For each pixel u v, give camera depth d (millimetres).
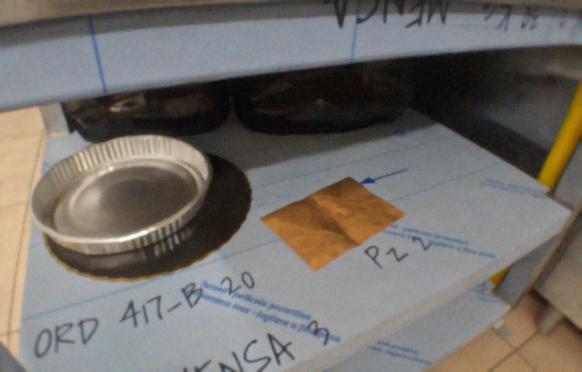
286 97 788
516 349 864
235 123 880
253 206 608
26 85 138
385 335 463
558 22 295
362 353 709
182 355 382
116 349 381
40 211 544
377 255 523
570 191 629
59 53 138
